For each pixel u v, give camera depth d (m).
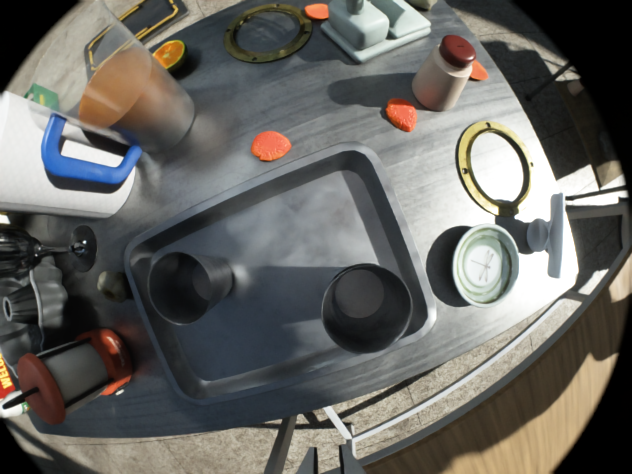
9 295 0.315
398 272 0.329
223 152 0.350
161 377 0.373
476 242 0.307
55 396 0.218
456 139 0.314
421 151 0.321
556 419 0.302
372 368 0.337
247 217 0.348
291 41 0.328
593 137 0.666
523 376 0.316
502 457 0.317
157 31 1.139
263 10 0.333
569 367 0.300
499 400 0.320
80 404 0.264
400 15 0.264
